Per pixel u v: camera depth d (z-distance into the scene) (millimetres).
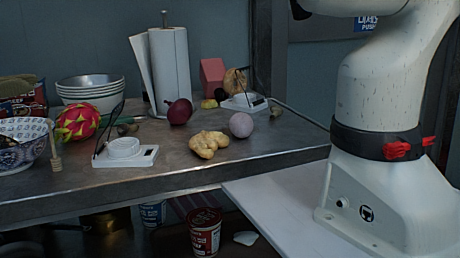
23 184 727
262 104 1149
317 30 1552
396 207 456
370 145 485
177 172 766
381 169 481
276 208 581
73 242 1161
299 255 477
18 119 876
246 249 1087
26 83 1045
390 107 471
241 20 4148
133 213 1306
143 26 4527
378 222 482
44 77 1143
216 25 4066
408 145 471
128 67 4612
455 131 2293
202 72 1276
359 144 492
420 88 478
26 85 1046
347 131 504
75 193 706
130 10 4422
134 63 4623
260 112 1120
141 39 1055
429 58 467
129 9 4415
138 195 752
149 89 1073
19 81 1035
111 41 4454
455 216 464
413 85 467
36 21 4124
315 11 454
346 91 497
